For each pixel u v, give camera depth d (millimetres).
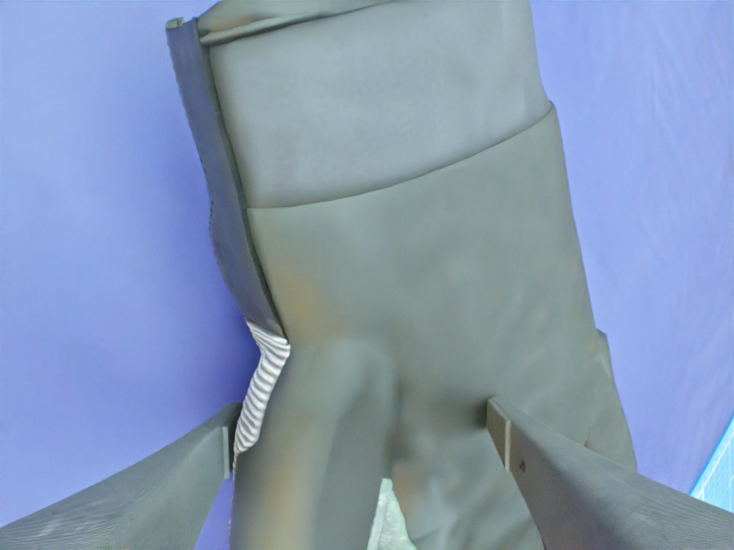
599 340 184
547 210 137
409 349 116
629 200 256
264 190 93
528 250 136
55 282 112
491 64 112
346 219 99
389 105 97
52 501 116
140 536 74
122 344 122
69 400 116
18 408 110
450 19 102
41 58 104
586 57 220
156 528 80
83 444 119
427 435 129
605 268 250
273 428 105
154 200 122
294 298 102
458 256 119
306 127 90
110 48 112
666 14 260
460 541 149
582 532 80
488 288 129
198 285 131
